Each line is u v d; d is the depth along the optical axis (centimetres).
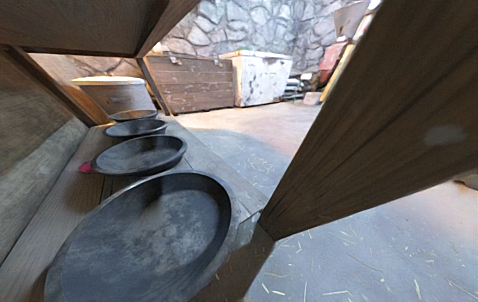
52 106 60.1
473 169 5.9
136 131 70.7
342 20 146.3
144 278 18.8
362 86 7.3
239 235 40.4
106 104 93.4
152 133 57.9
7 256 23.5
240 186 37.0
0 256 22.8
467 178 56.5
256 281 31.3
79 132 67.7
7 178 30.0
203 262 18.0
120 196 26.0
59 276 15.3
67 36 40.2
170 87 135.0
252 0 163.5
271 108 201.1
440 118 5.9
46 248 23.6
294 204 19.3
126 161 45.5
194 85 146.7
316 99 215.1
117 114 82.6
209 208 30.1
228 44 183.2
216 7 149.2
